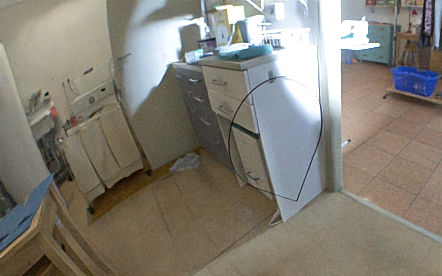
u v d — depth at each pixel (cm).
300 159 121.1
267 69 84.9
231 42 114.4
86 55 136.1
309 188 136.6
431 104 280.7
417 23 376.6
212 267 98.2
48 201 33.9
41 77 76.5
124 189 138.5
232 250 108.4
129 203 127.1
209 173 162.4
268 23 106.2
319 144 130.2
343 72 409.7
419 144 198.7
